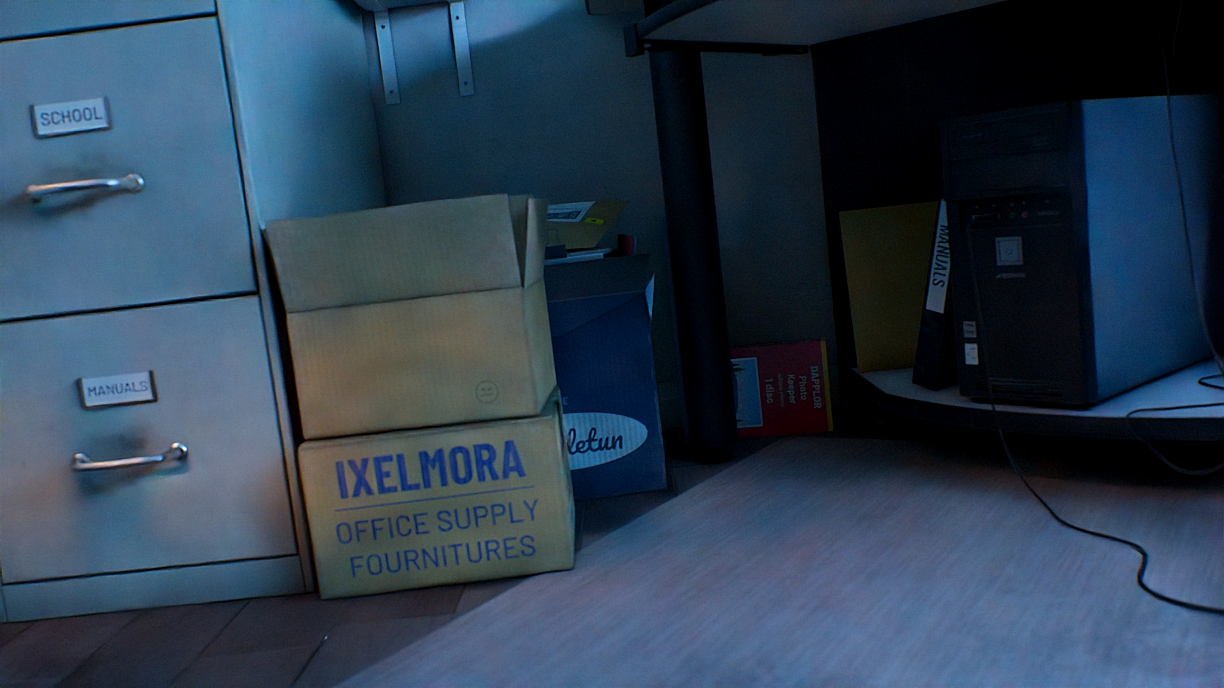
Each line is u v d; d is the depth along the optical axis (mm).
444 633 1065
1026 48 1679
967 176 1331
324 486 1192
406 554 1203
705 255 1582
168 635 1152
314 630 1119
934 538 1179
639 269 1467
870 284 1691
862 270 1695
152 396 1214
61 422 1220
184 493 1228
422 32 1832
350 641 1077
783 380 1759
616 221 1867
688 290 1591
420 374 1190
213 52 1165
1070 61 1680
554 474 1195
